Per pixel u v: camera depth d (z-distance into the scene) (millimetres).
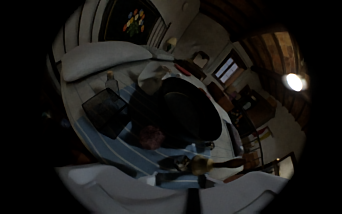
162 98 151
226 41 1166
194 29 1248
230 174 153
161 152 141
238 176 569
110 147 81
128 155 96
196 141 134
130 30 320
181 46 1799
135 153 108
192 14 702
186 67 2300
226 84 2248
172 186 81
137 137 136
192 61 1781
